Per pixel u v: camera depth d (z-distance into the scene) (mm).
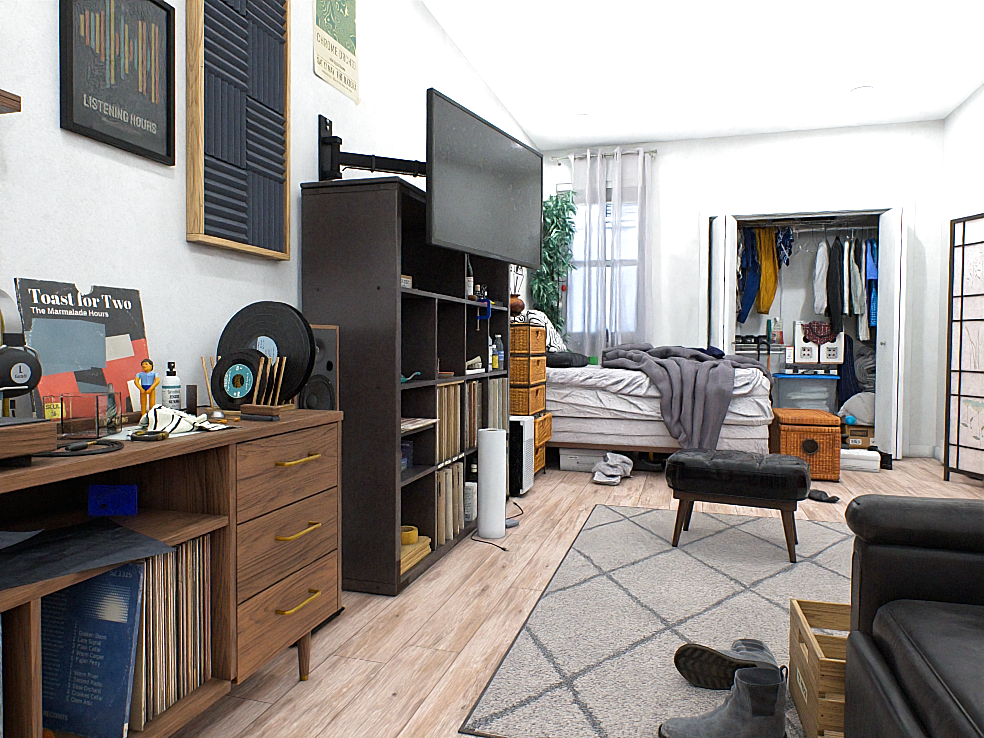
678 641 2017
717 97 4896
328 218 2405
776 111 5181
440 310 3097
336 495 1822
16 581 1012
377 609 2260
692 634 2067
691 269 5916
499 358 3712
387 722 1588
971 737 802
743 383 4263
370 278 2363
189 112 1906
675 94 4843
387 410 2357
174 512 1429
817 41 3984
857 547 1298
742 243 6181
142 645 1227
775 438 4782
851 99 4919
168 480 1445
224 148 2013
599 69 4411
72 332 1458
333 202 2397
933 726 878
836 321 5765
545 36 3942
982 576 1190
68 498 1502
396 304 2339
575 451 4738
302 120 2482
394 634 2067
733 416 4286
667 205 5961
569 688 1738
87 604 1242
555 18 3723
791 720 1596
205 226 1943
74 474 1042
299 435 1646
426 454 2742
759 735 1456
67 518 1376
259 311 1859
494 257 2824
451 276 3077
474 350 3439
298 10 2447
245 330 1865
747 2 3536
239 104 2069
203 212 1918
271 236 2242
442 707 1655
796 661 1646
